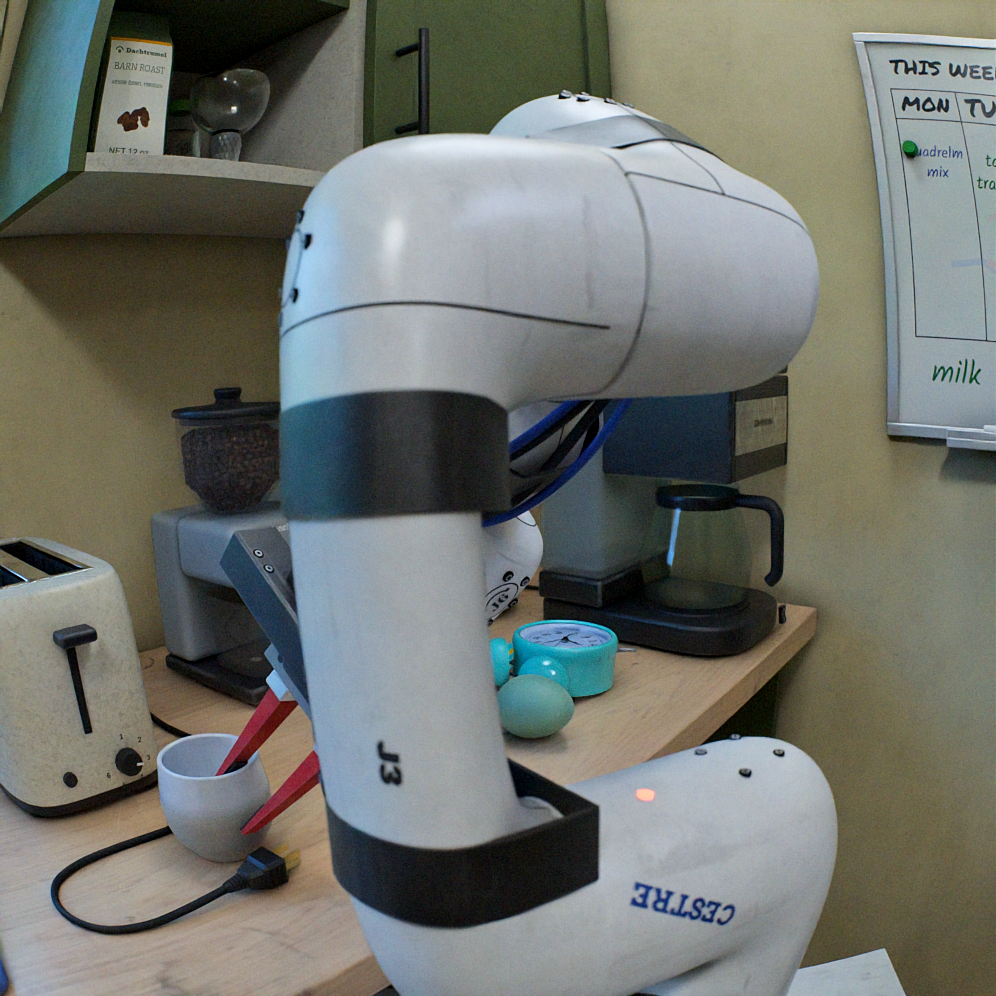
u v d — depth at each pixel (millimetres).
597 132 267
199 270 1011
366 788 195
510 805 202
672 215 221
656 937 211
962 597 971
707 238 225
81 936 400
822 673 1116
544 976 196
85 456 909
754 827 236
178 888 488
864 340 1017
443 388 190
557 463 373
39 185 608
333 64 814
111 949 396
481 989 191
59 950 375
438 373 190
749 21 1017
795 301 245
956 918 972
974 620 962
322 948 441
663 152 250
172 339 992
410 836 189
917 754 1028
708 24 1059
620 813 234
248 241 1067
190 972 394
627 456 948
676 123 1129
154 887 484
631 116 277
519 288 201
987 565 944
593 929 204
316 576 202
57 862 486
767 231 237
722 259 228
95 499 925
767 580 949
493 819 193
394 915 191
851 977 439
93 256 883
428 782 187
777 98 1023
